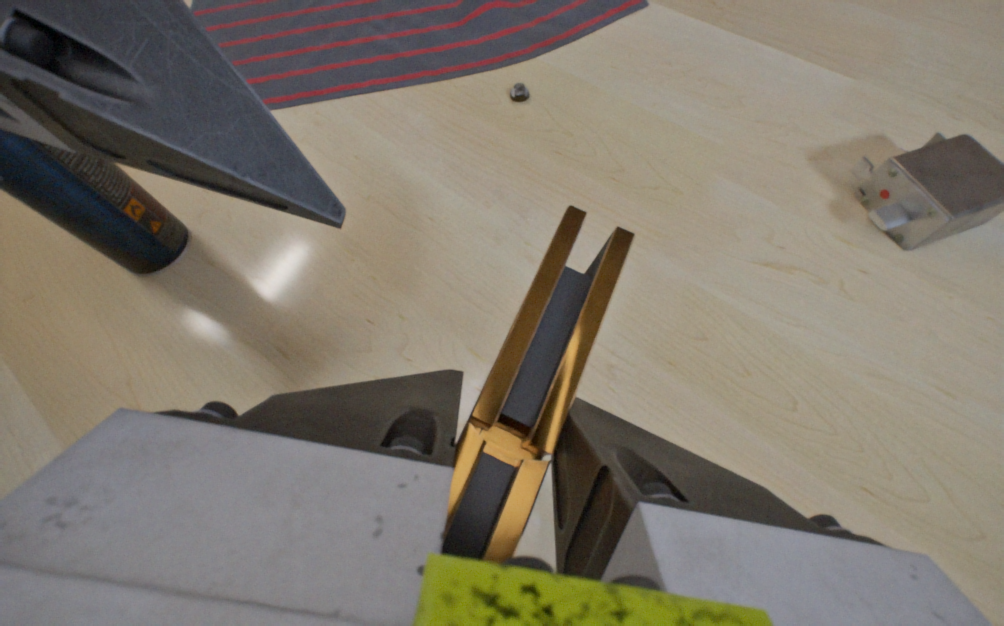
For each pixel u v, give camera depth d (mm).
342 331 250
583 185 283
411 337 245
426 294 256
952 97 295
